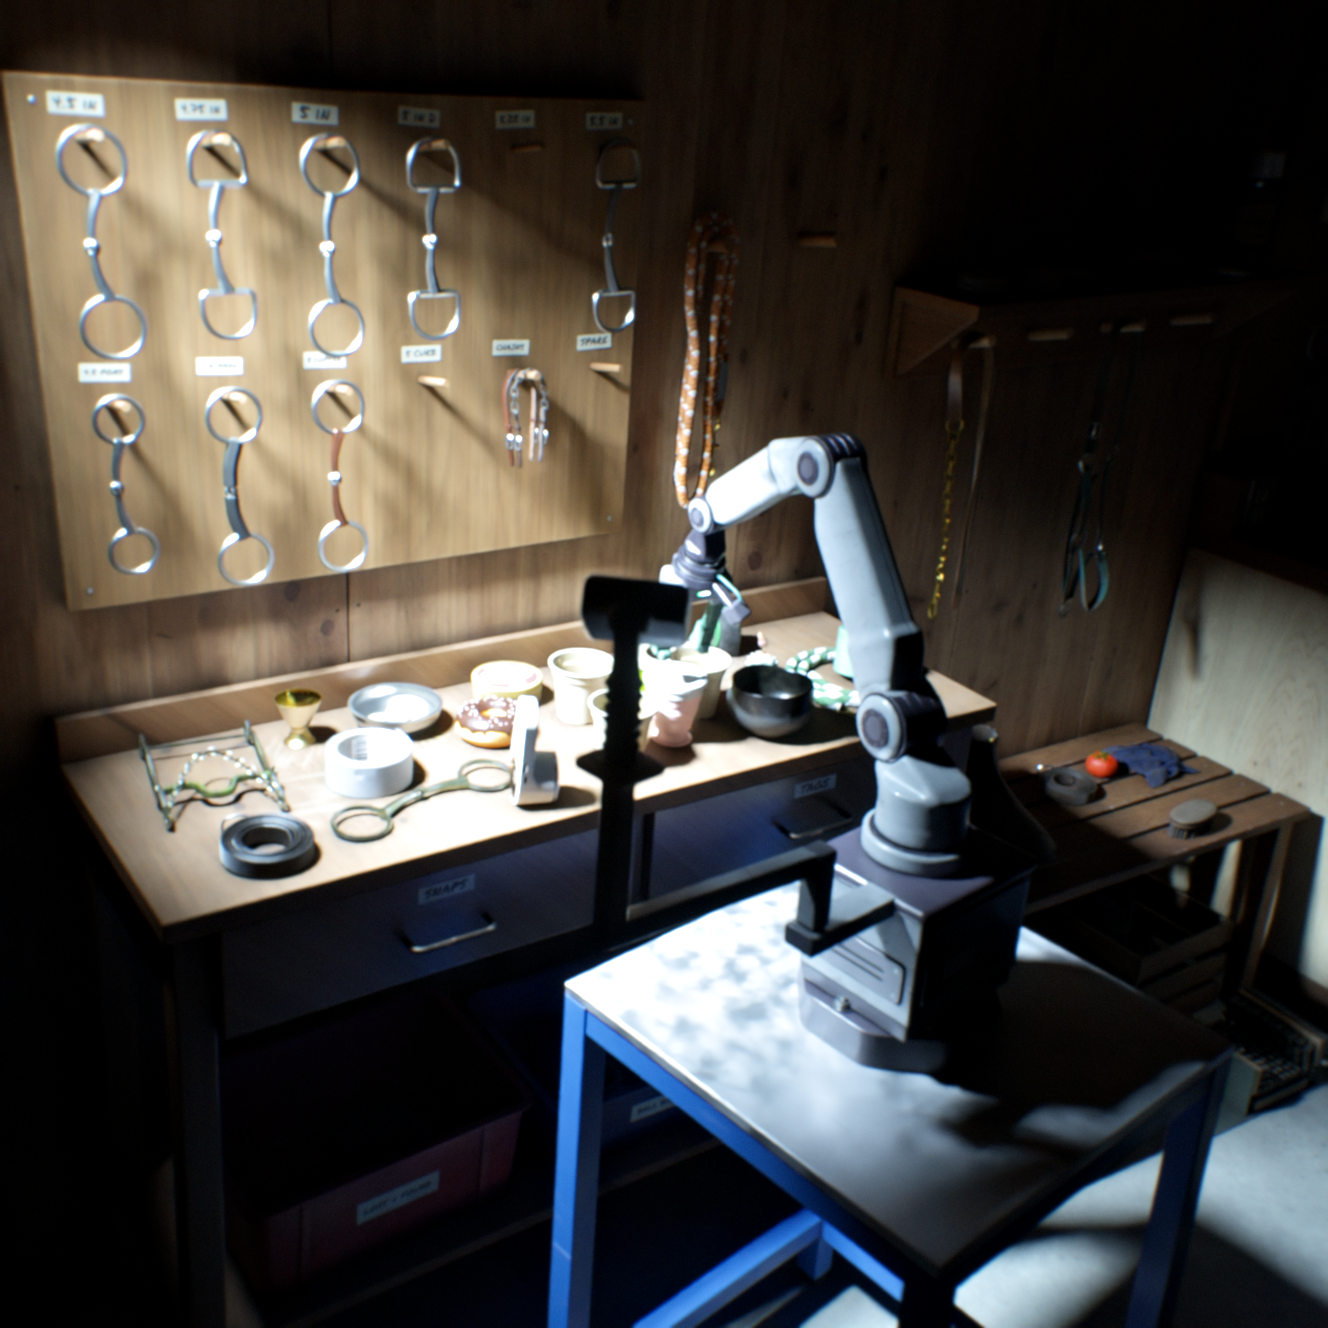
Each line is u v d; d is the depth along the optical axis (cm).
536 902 195.3
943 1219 149.0
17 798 197.9
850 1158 155.6
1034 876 267.7
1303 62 280.7
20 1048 211.7
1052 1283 245.4
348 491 204.8
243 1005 176.0
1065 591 290.1
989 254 256.3
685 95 213.4
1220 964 311.6
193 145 174.0
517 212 203.6
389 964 185.6
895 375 251.9
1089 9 248.4
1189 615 319.2
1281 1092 289.2
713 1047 170.0
